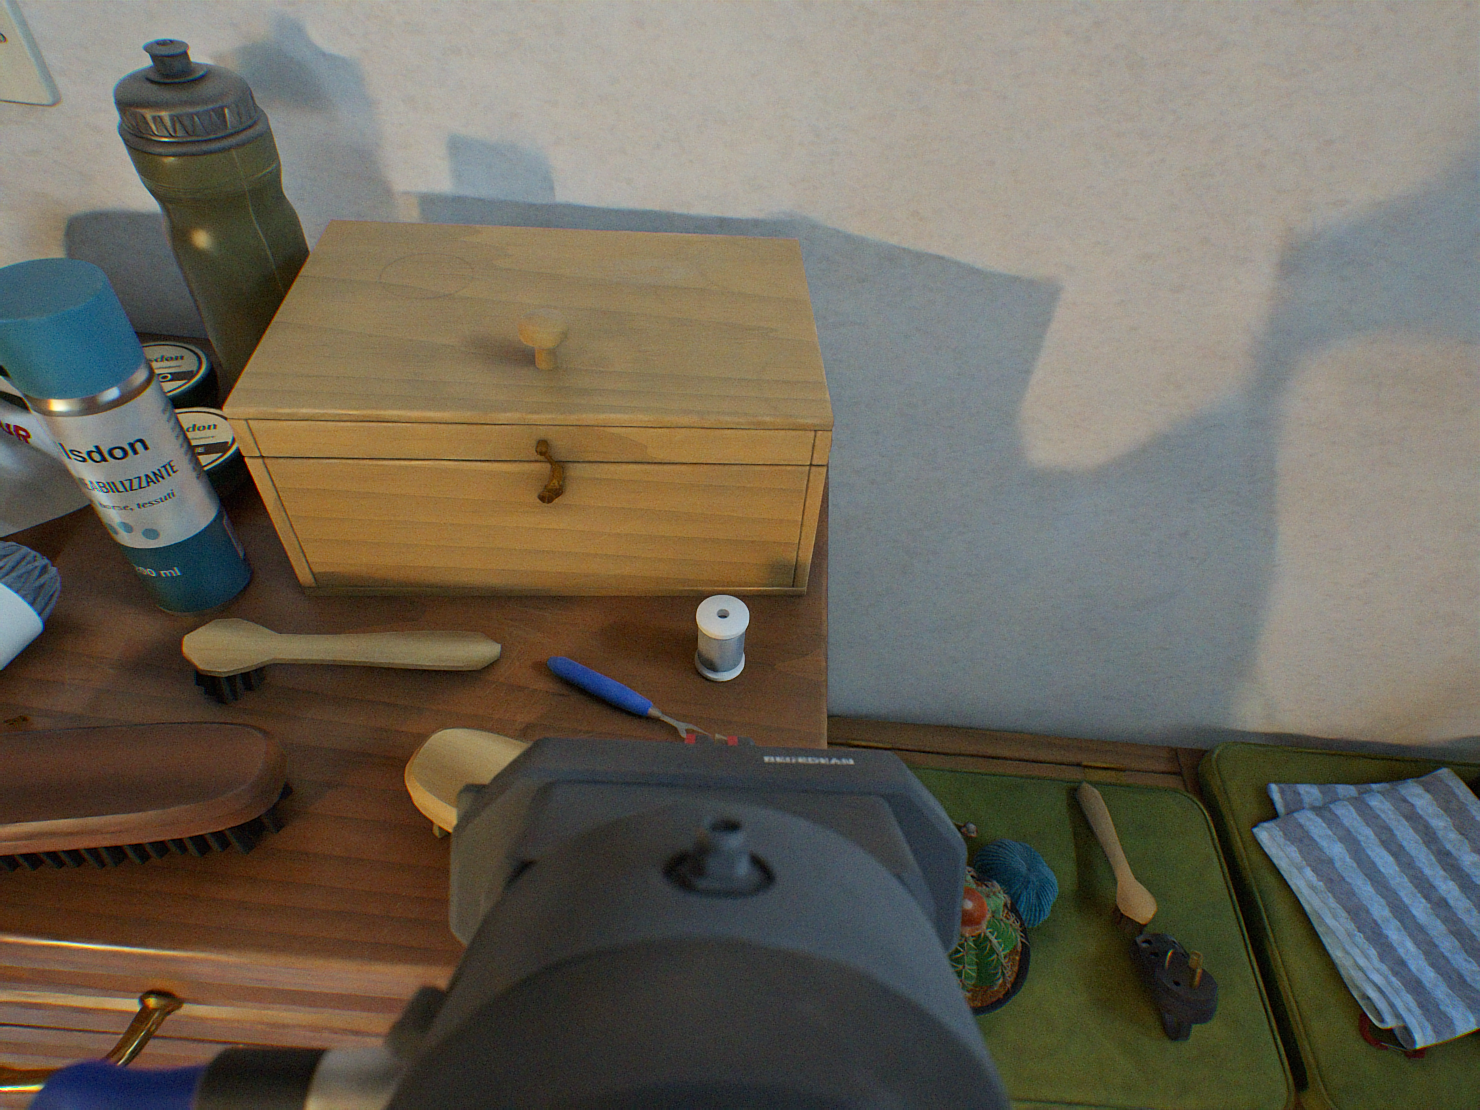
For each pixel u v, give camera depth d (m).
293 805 0.425
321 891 0.399
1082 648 0.907
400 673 0.481
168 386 0.592
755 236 0.607
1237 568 0.812
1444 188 0.558
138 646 0.480
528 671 0.488
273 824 0.410
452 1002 0.116
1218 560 0.806
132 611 0.496
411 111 0.560
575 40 0.525
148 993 0.455
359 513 0.469
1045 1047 0.737
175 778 0.383
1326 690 0.936
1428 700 0.939
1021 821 0.879
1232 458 0.721
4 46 0.537
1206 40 0.506
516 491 0.465
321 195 0.603
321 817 0.422
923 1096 0.089
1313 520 0.764
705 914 0.111
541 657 0.496
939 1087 0.092
